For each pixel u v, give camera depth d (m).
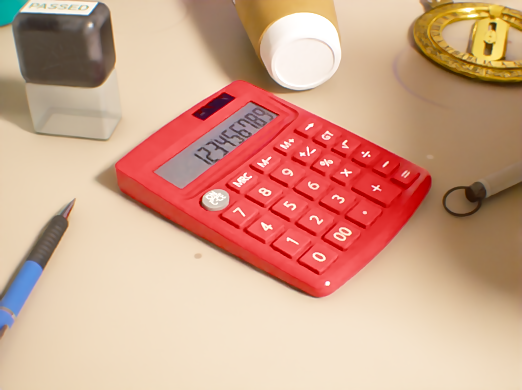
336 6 0.587
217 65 0.527
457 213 0.413
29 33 0.425
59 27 0.420
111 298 0.376
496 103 0.491
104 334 0.359
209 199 0.402
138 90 0.507
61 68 0.436
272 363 0.347
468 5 0.579
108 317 0.367
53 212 0.422
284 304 0.372
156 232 0.409
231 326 0.363
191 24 0.569
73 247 0.402
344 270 0.375
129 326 0.363
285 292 0.378
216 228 0.392
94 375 0.342
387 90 0.502
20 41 0.430
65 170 0.448
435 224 0.410
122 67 0.528
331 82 0.509
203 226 0.396
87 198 0.430
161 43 0.550
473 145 0.459
